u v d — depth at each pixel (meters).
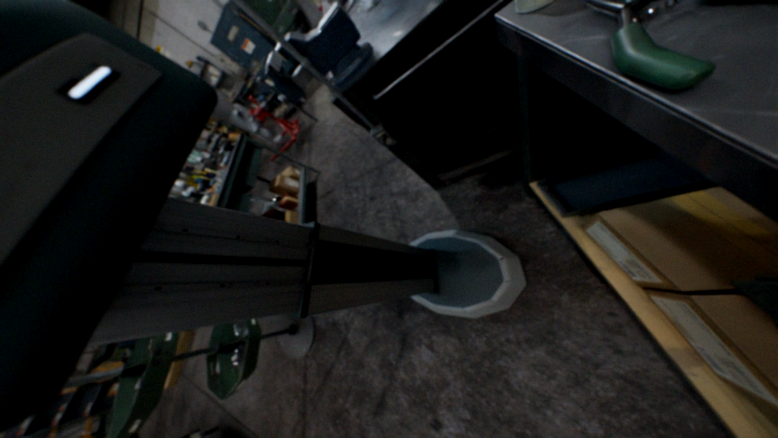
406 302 1.146
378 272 0.535
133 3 3.769
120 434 0.788
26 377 0.068
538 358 0.742
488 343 0.849
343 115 2.564
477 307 0.715
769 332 0.320
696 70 0.139
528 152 0.588
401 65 0.582
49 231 0.070
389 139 0.749
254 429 1.586
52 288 0.070
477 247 0.780
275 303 0.311
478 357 0.854
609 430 0.599
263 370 1.777
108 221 0.081
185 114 0.115
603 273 0.587
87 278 0.076
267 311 0.299
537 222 0.887
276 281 0.316
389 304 1.211
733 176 0.143
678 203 0.419
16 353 0.065
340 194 1.971
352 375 1.203
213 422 2.002
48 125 0.074
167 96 0.110
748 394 0.371
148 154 0.095
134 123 0.094
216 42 3.912
